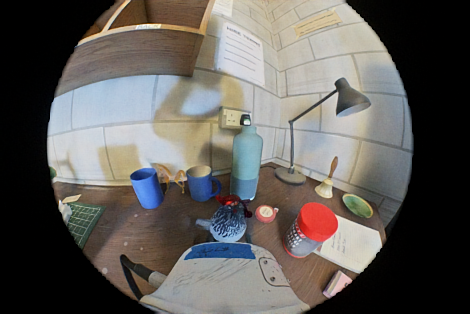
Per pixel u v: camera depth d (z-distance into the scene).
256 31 0.341
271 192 0.286
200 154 0.356
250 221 0.177
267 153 0.569
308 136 0.414
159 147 0.272
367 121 0.124
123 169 0.202
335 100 0.249
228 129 0.396
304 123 0.429
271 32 0.400
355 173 0.178
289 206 0.209
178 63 0.180
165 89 0.241
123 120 0.184
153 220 0.133
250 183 0.230
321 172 0.344
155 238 0.094
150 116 0.236
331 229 0.051
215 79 0.320
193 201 0.233
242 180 0.229
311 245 0.057
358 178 0.160
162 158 0.283
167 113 0.264
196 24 0.150
